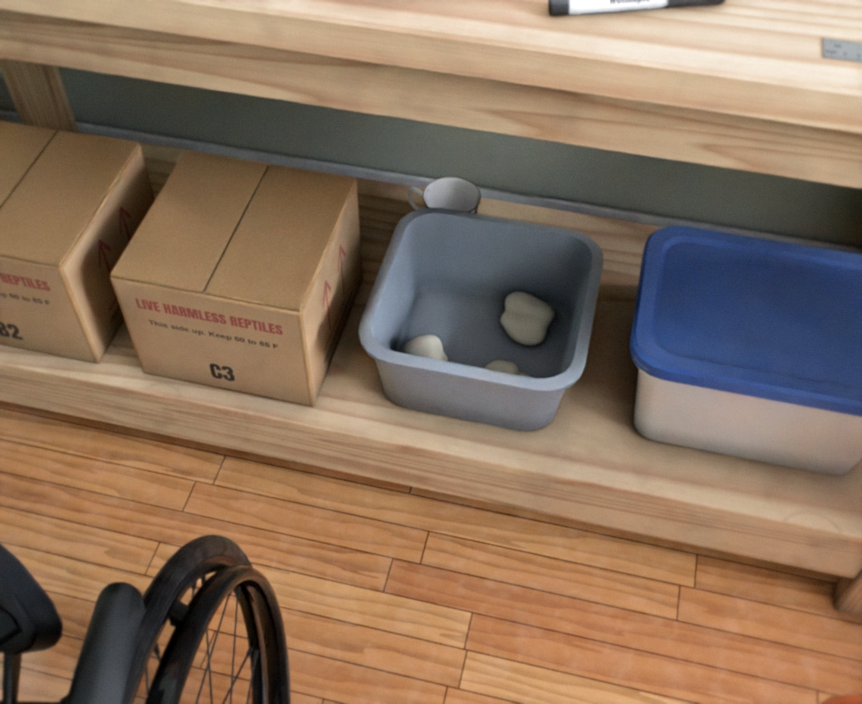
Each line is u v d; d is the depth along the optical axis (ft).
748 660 4.526
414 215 4.751
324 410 4.599
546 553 4.866
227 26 2.613
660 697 4.420
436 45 2.505
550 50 2.444
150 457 5.219
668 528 4.495
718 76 2.384
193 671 4.496
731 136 2.693
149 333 4.466
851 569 4.395
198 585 4.761
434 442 4.487
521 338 4.778
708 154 2.755
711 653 4.547
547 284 4.907
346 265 4.716
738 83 2.385
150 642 2.643
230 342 4.371
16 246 4.318
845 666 4.508
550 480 4.413
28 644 2.701
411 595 4.728
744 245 4.348
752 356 3.976
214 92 5.861
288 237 4.352
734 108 2.440
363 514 5.004
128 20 2.675
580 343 4.251
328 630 4.618
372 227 5.363
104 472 5.161
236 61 2.899
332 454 4.700
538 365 4.744
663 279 4.242
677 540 4.554
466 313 4.952
